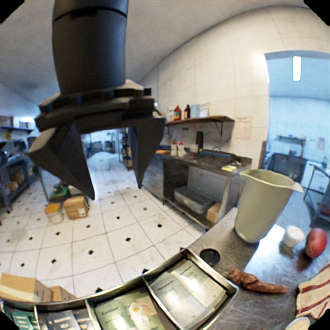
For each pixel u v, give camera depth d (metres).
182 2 0.505
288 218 1.154
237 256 0.184
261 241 0.206
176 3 0.529
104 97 0.054
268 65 1.314
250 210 0.200
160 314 0.081
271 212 0.165
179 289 0.113
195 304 0.088
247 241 0.215
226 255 0.193
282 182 0.200
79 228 1.168
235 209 0.356
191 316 0.071
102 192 2.174
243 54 0.773
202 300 0.093
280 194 0.149
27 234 0.768
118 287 0.100
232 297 0.078
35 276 0.379
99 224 1.305
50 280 0.435
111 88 0.060
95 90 0.056
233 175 0.745
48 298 0.186
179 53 1.515
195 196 1.670
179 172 1.787
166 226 1.363
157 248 1.034
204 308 0.081
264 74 0.699
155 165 1.739
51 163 0.058
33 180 2.412
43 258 0.604
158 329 0.057
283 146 2.750
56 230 1.027
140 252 0.975
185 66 1.505
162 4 0.552
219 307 0.083
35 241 0.741
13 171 1.606
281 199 0.150
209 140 1.485
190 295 0.103
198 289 0.110
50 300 0.187
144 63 2.013
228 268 0.162
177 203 1.496
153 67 2.203
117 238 1.124
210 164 1.009
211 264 0.168
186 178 1.927
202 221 1.134
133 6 0.550
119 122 0.063
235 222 0.252
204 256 0.190
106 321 0.055
